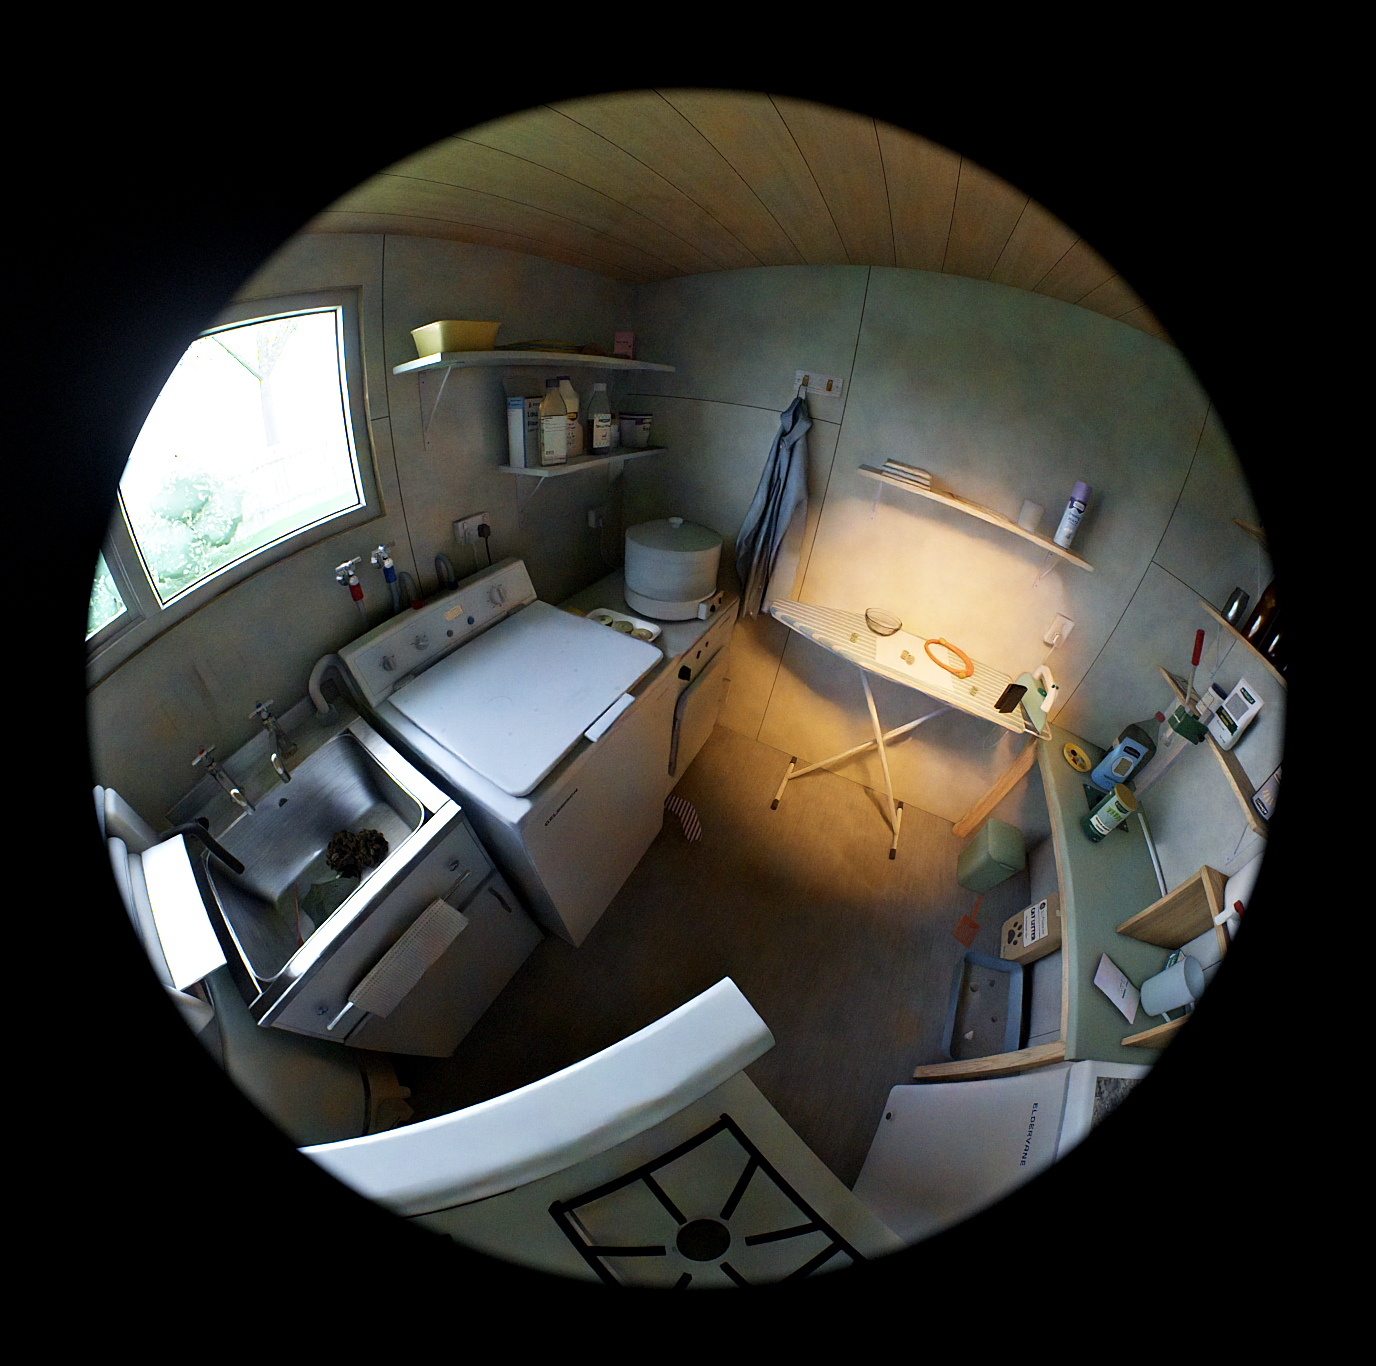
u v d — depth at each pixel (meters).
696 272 0.957
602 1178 0.256
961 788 1.637
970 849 1.506
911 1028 1.032
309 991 0.380
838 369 1.010
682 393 1.283
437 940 0.609
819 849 1.633
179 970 0.191
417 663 0.880
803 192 0.434
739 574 1.559
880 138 0.218
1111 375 0.563
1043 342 0.636
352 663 0.736
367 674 0.769
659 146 0.306
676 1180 0.271
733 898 1.445
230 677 0.541
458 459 0.903
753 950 1.288
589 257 0.778
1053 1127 0.279
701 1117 0.332
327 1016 0.386
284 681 0.676
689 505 1.548
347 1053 0.517
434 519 0.925
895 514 1.202
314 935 0.415
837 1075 0.927
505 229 0.525
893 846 1.629
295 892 0.608
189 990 0.195
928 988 1.146
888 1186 0.494
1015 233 0.341
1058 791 0.975
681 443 1.407
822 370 1.035
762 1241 0.182
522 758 0.719
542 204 0.454
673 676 1.072
